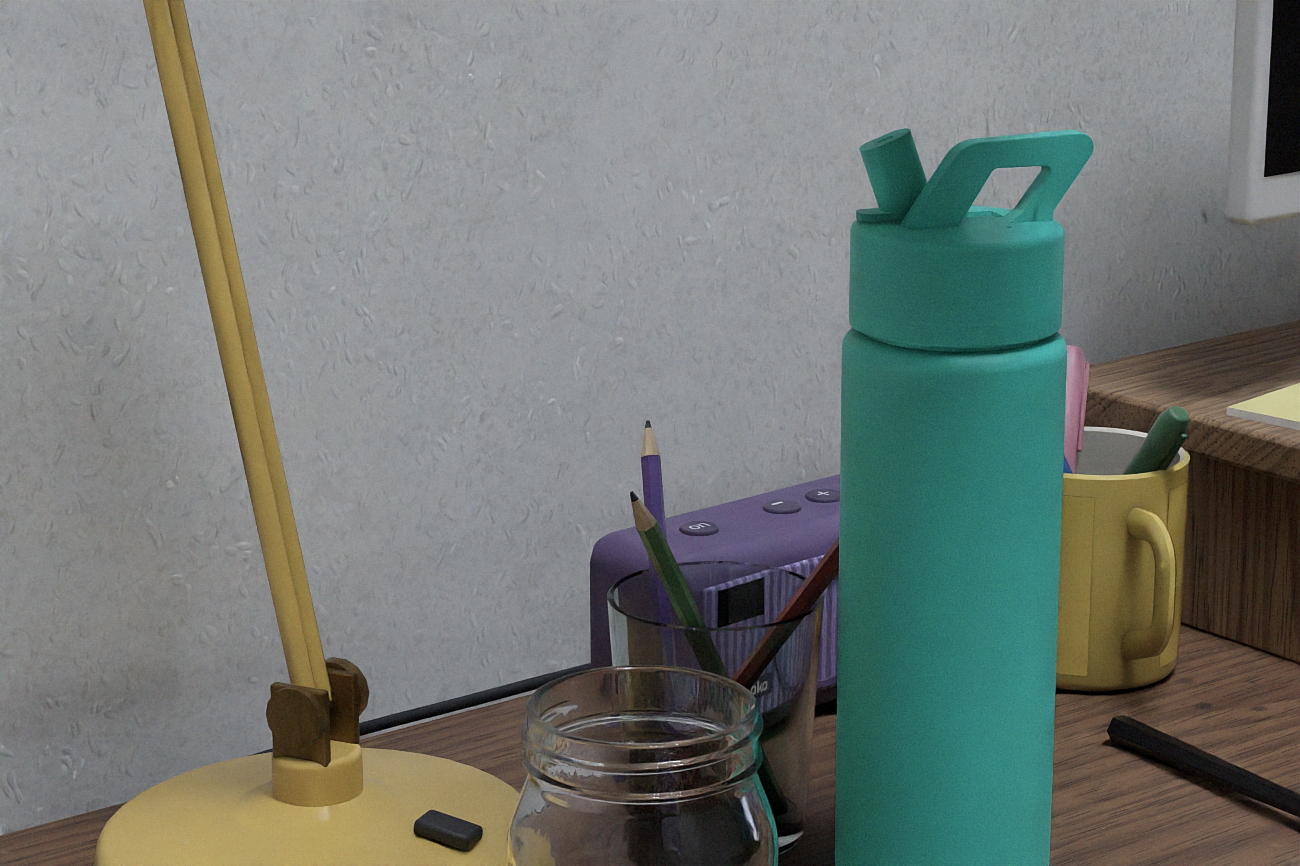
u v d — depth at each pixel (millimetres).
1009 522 925
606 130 1196
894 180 932
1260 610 1235
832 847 1038
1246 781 1070
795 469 1302
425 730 1153
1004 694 941
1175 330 1442
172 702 1124
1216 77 1421
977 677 936
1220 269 1453
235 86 1084
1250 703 1178
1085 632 1179
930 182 929
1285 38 1184
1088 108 1370
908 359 914
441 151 1147
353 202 1127
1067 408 1222
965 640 932
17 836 1051
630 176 1209
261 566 1136
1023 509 927
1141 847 1037
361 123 1121
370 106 1122
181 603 1117
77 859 1031
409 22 1125
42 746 1092
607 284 1213
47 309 1055
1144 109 1394
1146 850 1034
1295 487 1208
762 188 1255
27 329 1052
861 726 957
